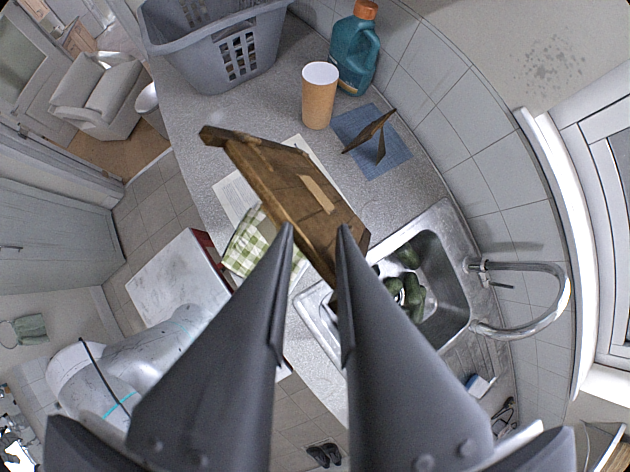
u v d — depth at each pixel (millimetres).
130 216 1336
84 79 765
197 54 330
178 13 415
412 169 549
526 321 424
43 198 566
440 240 537
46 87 572
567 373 248
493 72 238
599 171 163
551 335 324
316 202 144
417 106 480
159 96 519
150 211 1356
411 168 549
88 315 977
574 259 216
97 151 1346
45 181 573
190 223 1374
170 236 1354
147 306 486
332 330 540
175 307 495
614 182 130
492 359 519
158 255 504
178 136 512
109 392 131
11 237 290
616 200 135
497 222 435
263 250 490
